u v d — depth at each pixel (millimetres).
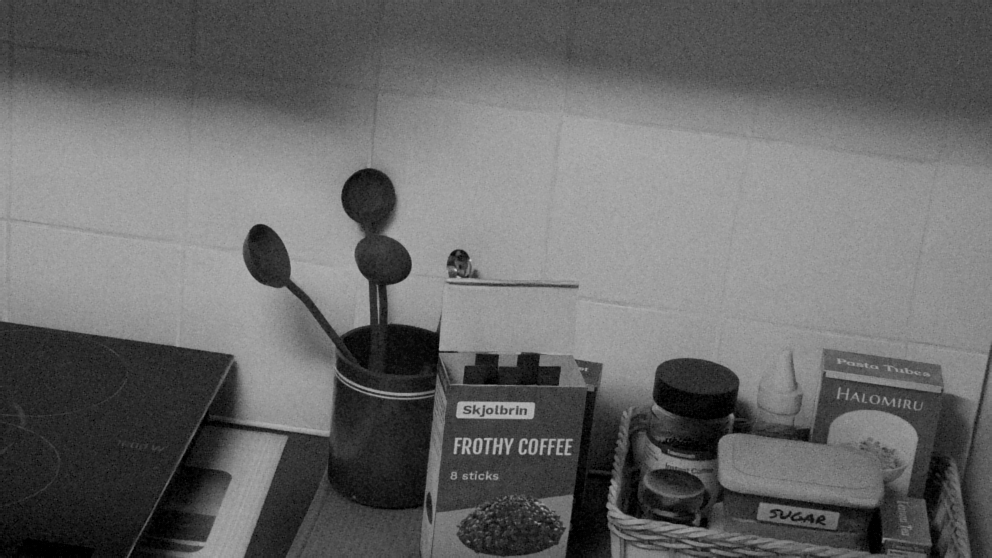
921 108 1739
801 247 1794
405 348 1840
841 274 1798
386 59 1777
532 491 1670
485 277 1837
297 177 1824
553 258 1823
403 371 1848
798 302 1812
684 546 1662
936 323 1804
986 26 1709
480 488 1661
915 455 1760
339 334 1872
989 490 1862
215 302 1875
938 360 1816
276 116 1806
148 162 1834
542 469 1663
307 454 1872
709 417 1742
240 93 1802
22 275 1887
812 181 1772
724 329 1829
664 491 1676
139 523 1605
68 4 1791
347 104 1795
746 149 1769
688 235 1802
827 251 1792
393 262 1671
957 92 1731
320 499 1799
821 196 1776
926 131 1745
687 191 1788
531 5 1746
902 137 1749
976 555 1886
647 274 1819
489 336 1674
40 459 1679
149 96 1813
